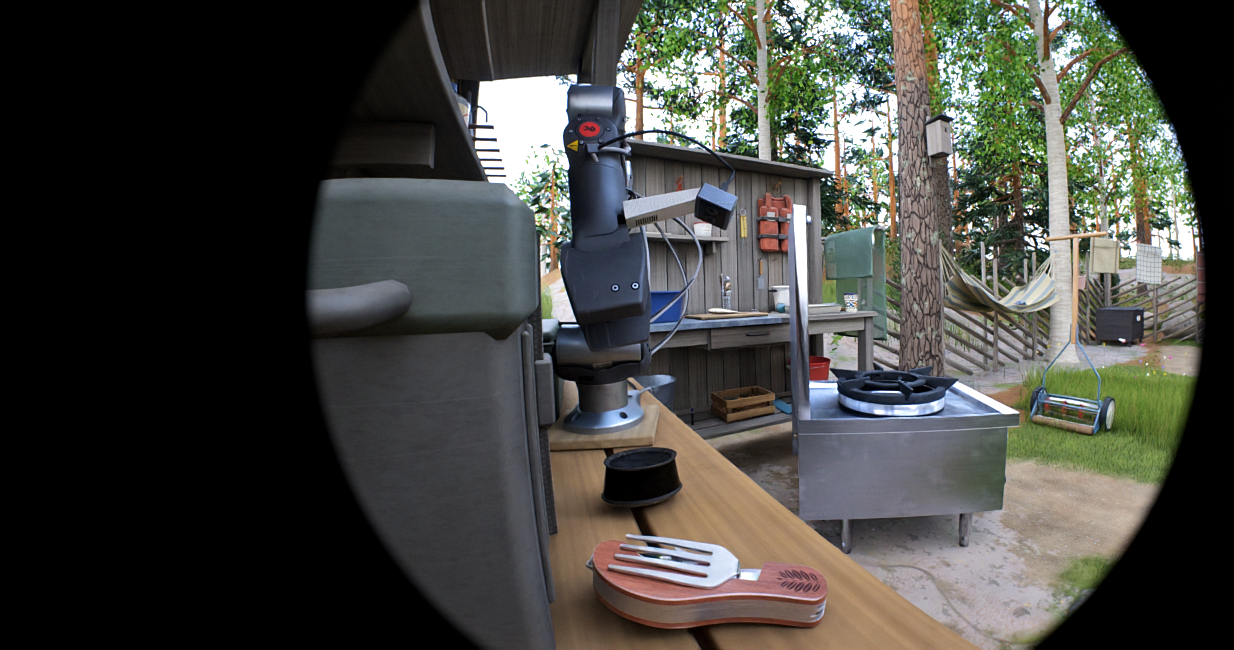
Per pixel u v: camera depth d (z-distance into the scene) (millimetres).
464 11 580
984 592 1102
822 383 1920
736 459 2264
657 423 555
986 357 4375
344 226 115
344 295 93
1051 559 1197
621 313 355
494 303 141
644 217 420
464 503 140
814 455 1345
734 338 1896
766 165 2484
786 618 196
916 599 1115
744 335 1923
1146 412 2110
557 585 227
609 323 407
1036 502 1593
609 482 314
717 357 2468
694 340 1819
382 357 128
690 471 401
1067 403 2587
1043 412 2740
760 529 296
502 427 152
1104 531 1276
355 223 117
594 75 955
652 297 1785
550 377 280
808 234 2815
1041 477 1815
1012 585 1110
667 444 476
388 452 127
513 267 148
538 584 161
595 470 402
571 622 196
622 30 1317
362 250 119
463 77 794
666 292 1803
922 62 3145
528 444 185
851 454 1338
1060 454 2049
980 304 7582
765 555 263
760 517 313
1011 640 874
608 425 481
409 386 132
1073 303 2499
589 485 368
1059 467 1894
